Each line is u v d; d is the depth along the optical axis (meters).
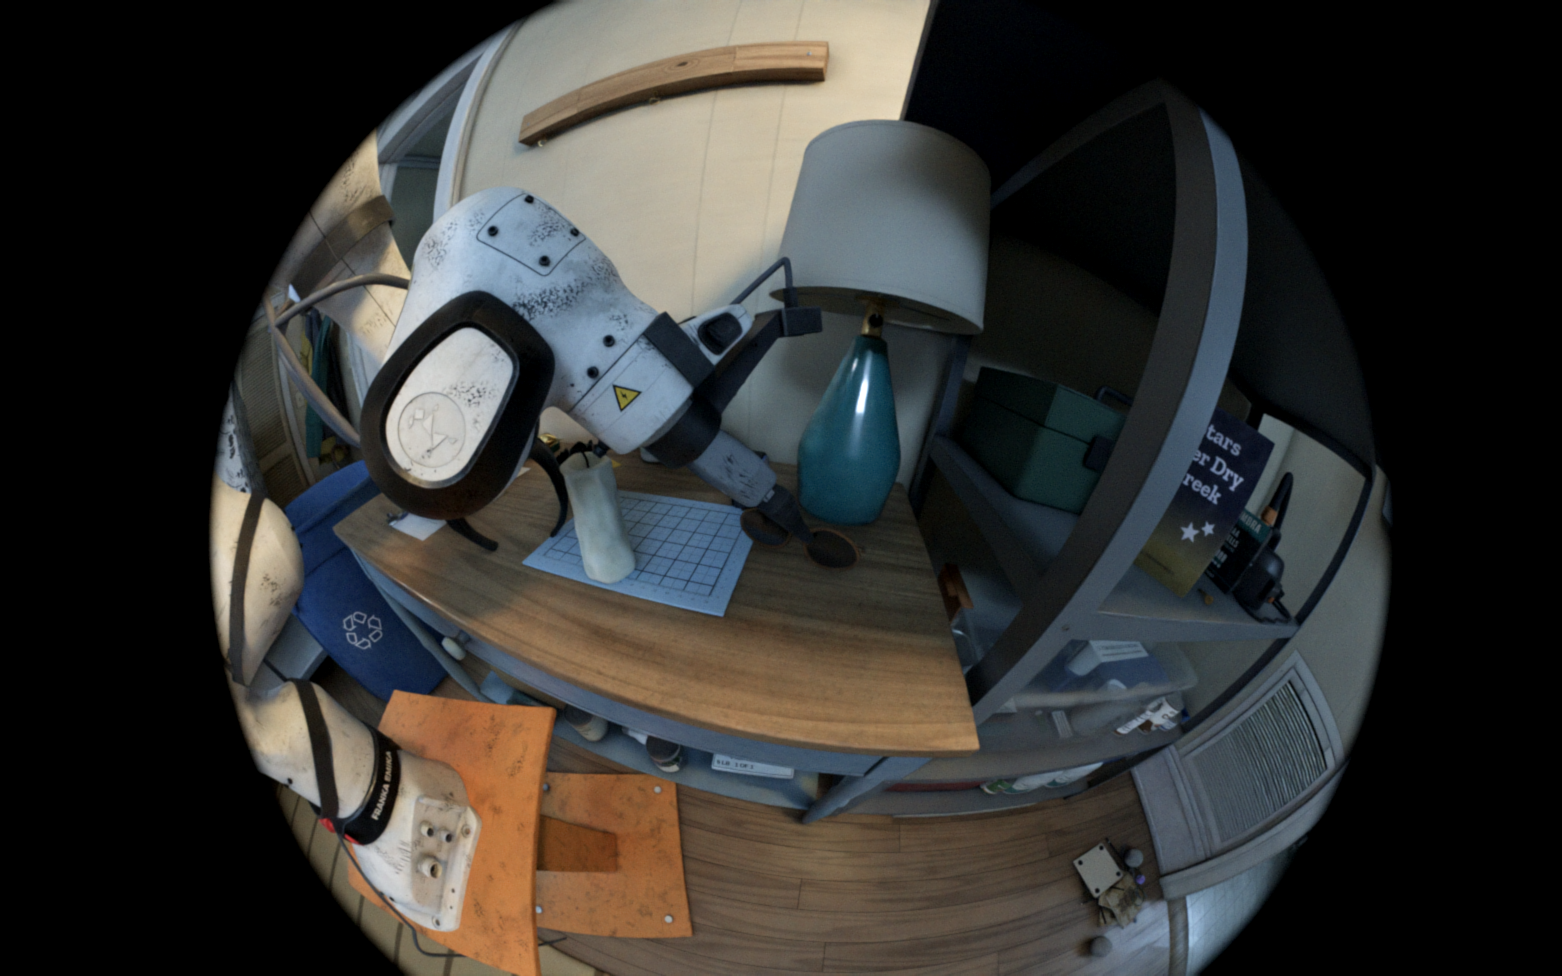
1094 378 0.389
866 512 0.383
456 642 0.224
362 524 0.240
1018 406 0.290
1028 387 0.270
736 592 0.280
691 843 0.563
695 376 0.167
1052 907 0.365
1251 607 0.174
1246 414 0.287
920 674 0.226
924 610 0.286
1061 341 0.371
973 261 0.189
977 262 0.192
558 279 0.094
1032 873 0.472
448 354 0.069
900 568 0.337
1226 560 0.195
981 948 0.322
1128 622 0.160
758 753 0.250
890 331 0.422
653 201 0.315
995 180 0.195
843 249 0.188
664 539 0.326
